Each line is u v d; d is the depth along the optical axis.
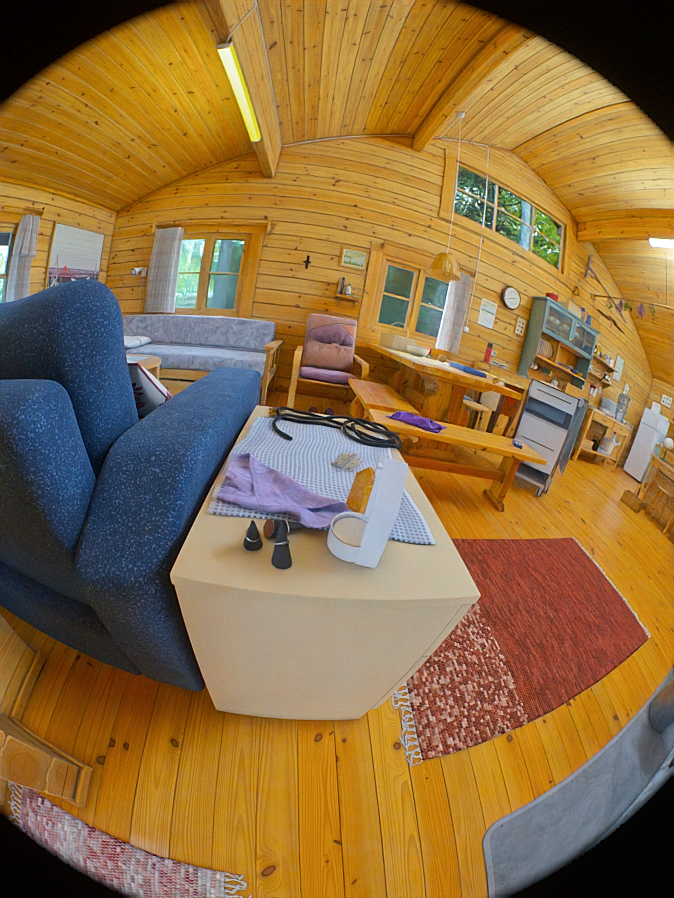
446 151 2.011
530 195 2.147
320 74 0.885
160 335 2.748
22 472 0.228
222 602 0.319
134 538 0.343
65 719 0.335
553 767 0.306
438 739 0.506
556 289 2.772
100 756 0.298
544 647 0.761
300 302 2.981
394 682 0.456
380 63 0.706
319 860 0.185
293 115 1.493
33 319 0.257
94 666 0.522
